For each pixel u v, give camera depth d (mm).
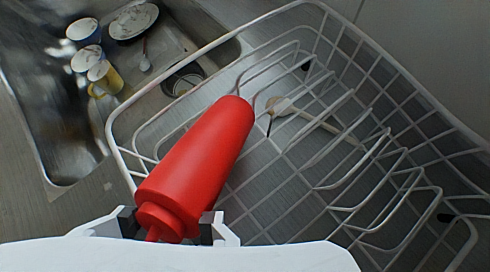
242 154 264
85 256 69
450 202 255
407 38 228
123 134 506
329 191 269
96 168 282
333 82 326
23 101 341
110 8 652
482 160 227
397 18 222
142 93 188
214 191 148
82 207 261
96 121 517
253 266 75
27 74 398
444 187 263
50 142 328
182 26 601
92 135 481
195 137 166
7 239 248
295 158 285
